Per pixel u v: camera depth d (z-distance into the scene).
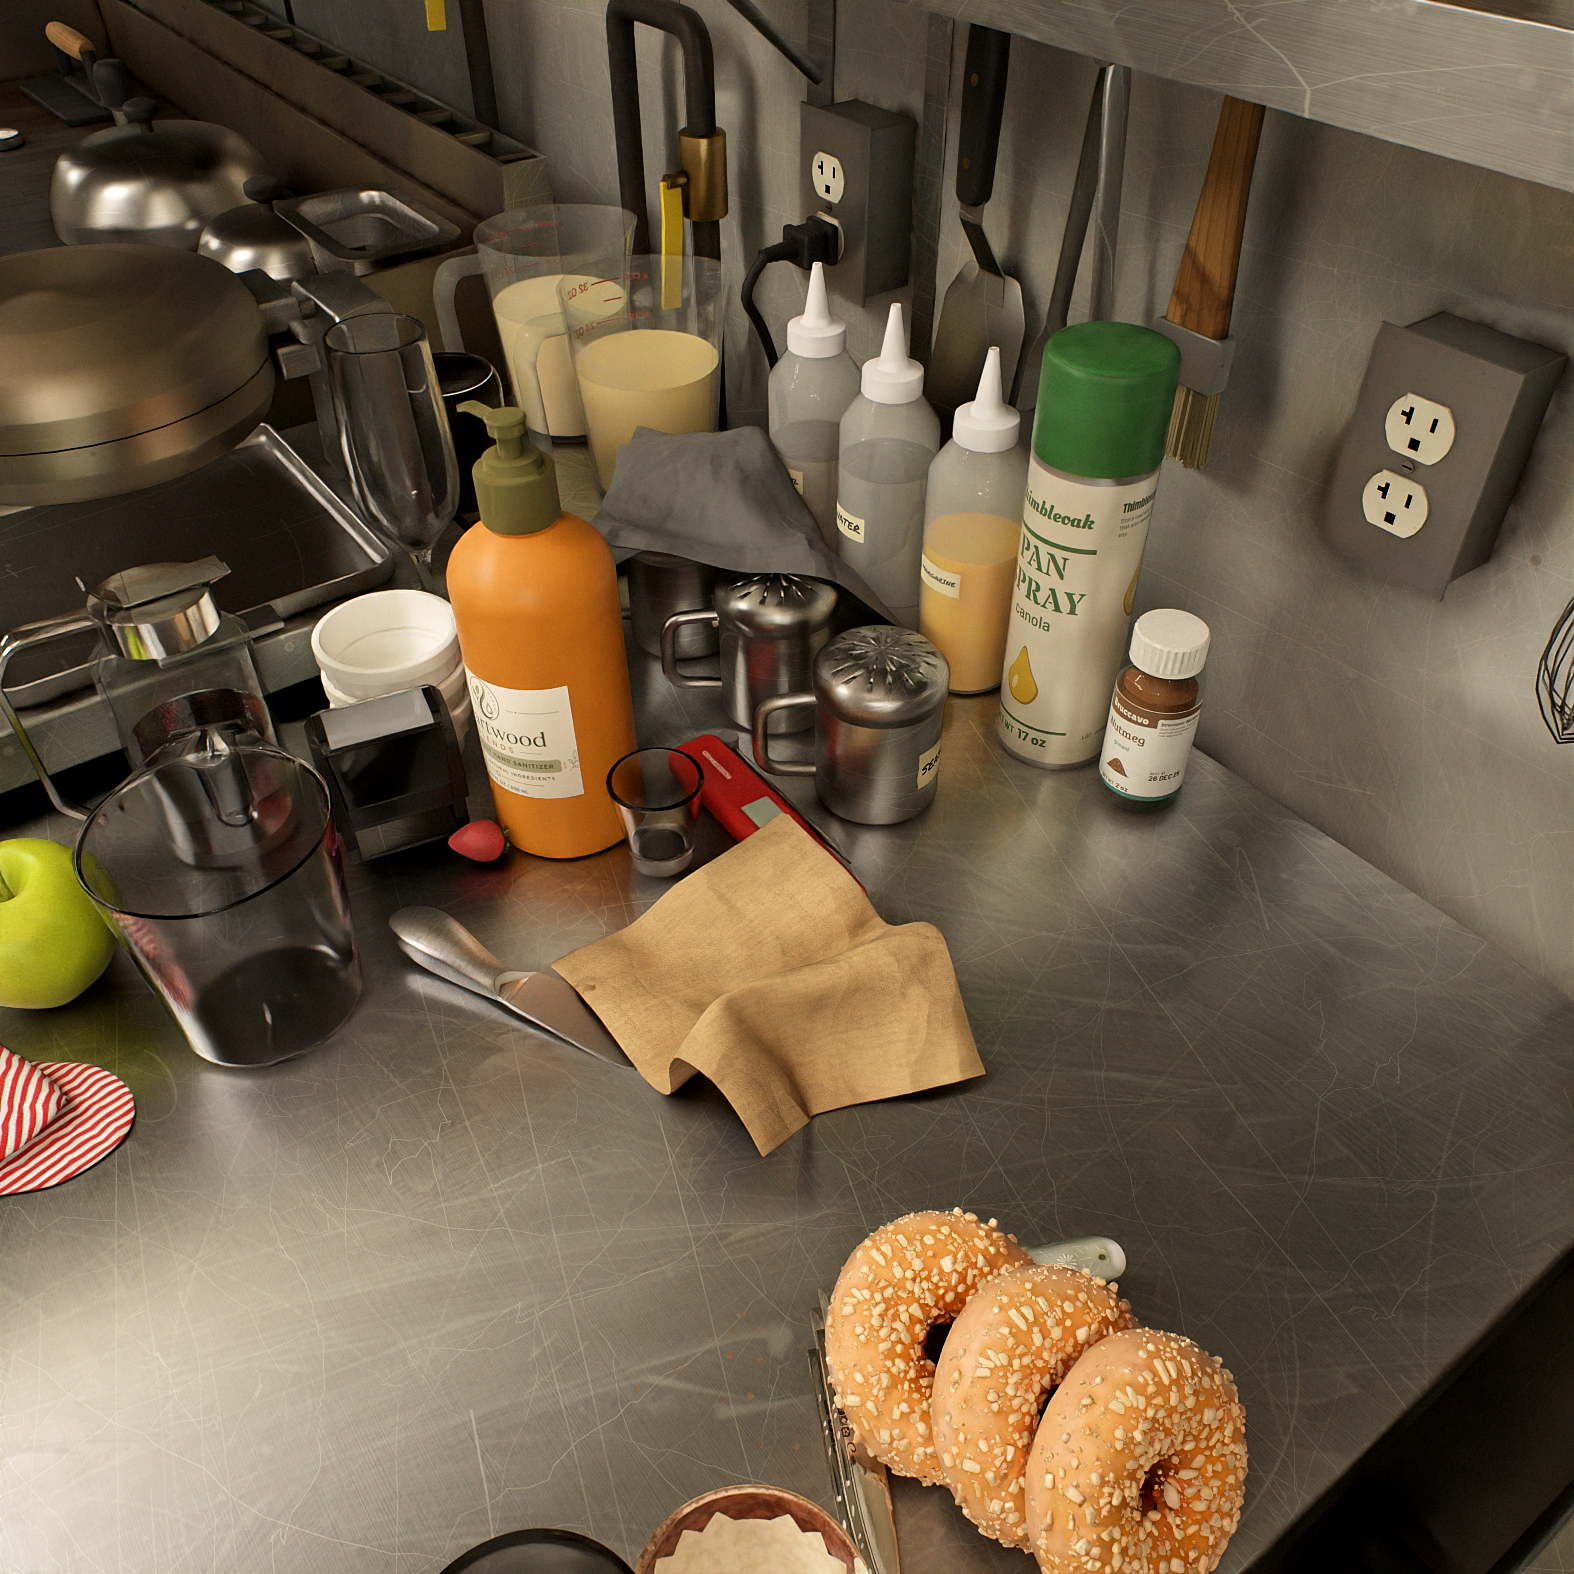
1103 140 0.714
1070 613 0.695
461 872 0.704
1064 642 0.707
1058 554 0.677
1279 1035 0.623
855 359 1.029
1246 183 0.663
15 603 0.798
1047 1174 0.568
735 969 0.648
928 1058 0.597
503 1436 0.488
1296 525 0.759
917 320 0.950
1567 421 0.615
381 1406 0.496
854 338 1.020
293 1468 0.480
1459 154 0.363
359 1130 0.585
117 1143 0.579
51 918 0.594
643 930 0.669
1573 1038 0.621
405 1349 0.512
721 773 0.736
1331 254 0.677
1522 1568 0.441
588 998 0.626
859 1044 0.599
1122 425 0.625
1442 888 0.777
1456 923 0.675
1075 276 0.788
